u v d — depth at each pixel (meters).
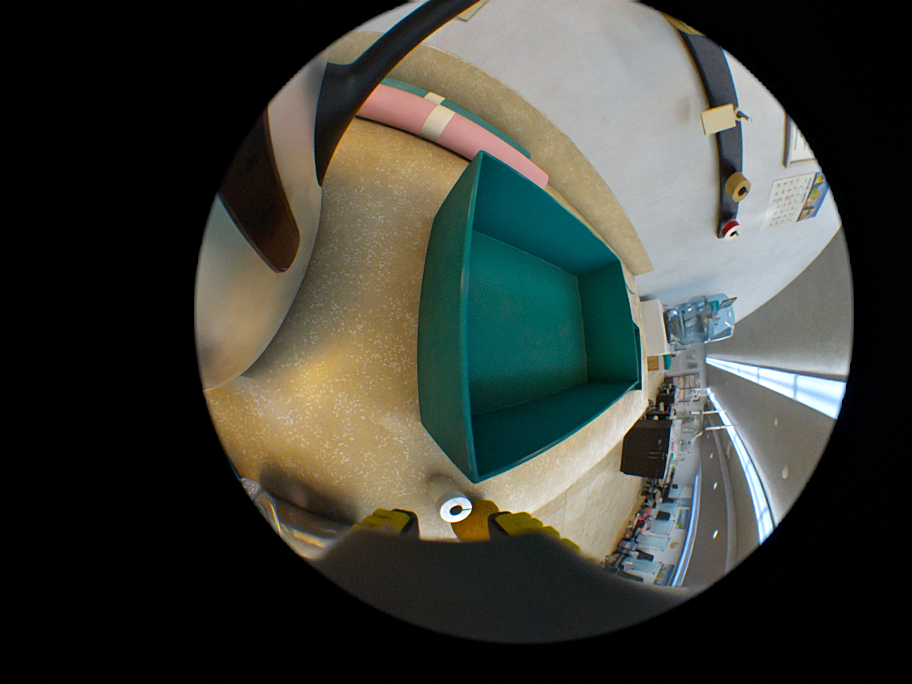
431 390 0.087
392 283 0.117
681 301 1.090
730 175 0.173
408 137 0.131
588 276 0.289
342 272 0.089
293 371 0.053
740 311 1.349
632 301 0.599
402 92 0.078
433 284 0.102
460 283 0.068
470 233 0.074
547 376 0.207
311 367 0.064
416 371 0.118
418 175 0.141
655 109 0.138
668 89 0.089
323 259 0.078
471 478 0.051
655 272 0.722
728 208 0.262
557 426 0.105
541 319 0.219
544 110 0.190
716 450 2.300
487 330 0.165
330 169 0.073
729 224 0.286
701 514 1.372
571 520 1.313
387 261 0.116
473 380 0.145
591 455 0.250
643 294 0.992
